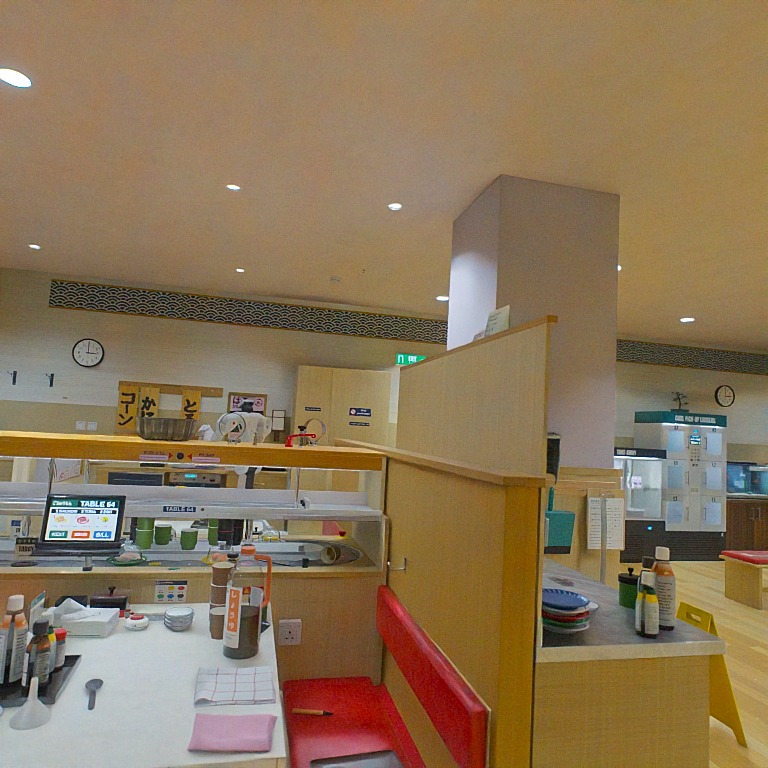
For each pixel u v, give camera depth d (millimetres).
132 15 1959
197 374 5991
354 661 2195
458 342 3437
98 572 2005
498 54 2052
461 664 1470
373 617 2224
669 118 2394
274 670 1551
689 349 7492
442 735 1417
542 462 1337
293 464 2298
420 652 1628
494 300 2953
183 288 6016
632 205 3294
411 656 1707
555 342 3001
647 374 7321
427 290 5568
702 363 7526
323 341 6337
